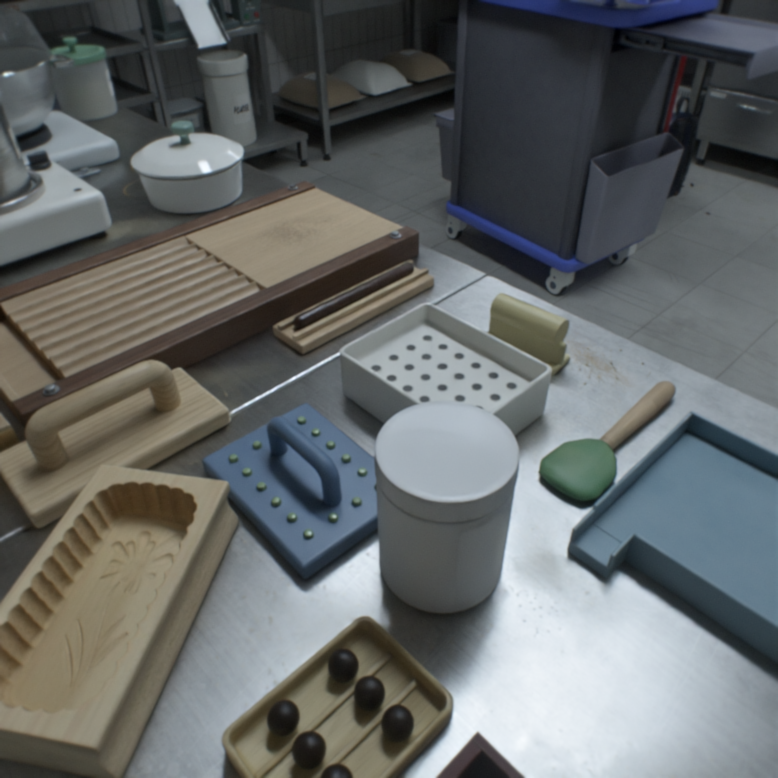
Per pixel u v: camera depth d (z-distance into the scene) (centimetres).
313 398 60.1
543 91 205.8
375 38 408.3
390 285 71.9
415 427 40.6
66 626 41.1
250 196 95.2
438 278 76.4
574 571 45.4
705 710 38.0
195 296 69.0
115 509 46.9
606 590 44.2
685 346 213.7
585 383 60.9
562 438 55.6
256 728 37.2
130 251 75.9
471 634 41.9
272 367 63.7
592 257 220.3
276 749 36.3
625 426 54.4
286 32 364.8
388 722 35.8
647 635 41.7
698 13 194.2
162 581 43.5
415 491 36.5
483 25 214.6
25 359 64.0
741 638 41.3
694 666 40.1
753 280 245.2
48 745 33.6
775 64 164.1
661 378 61.6
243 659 40.8
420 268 78.3
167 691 39.3
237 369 63.6
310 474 50.6
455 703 38.5
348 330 68.3
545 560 46.1
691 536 46.1
